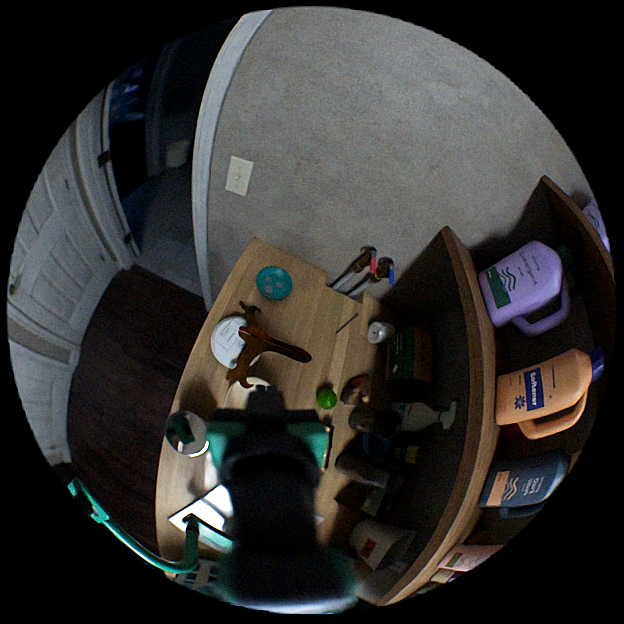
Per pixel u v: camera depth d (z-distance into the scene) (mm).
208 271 833
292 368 490
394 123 213
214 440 85
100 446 484
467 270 298
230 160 354
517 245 295
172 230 1423
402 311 756
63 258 363
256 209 492
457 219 344
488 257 385
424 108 157
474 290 278
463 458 149
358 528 314
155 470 691
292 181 395
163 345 1113
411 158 269
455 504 103
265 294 518
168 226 1414
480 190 250
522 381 156
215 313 453
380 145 267
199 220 547
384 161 297
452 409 367
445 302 622
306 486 56
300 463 76
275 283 555
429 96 127
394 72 106
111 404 721
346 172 346
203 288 1009
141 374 953
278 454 70
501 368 257
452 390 498
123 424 719
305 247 590
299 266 621
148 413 873
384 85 142
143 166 1431
